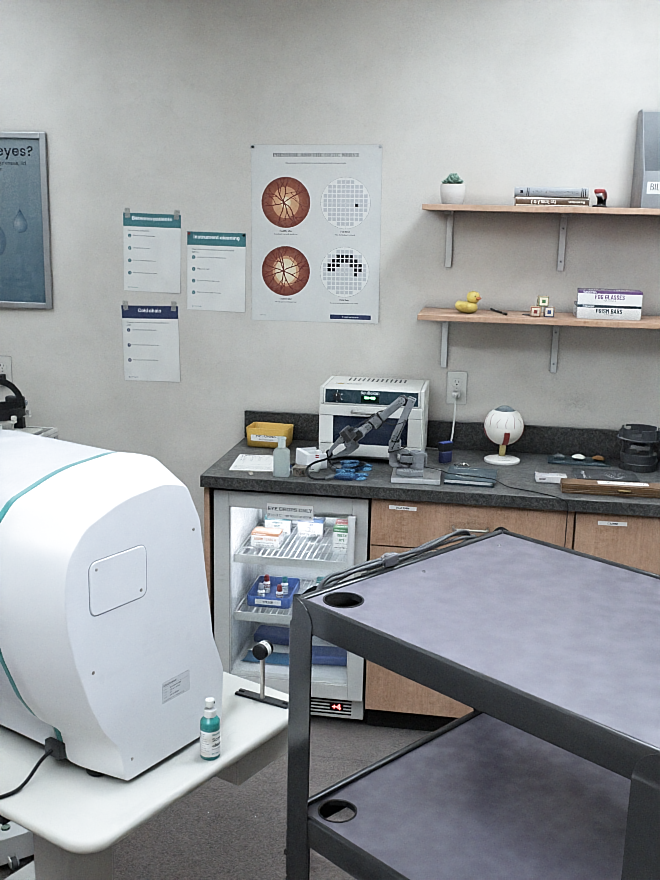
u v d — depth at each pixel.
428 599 1.619
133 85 3.468
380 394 3.268
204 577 1.785
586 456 3.471
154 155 3.508
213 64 3.410
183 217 3.538
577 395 3.451
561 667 1.384
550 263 3.372
